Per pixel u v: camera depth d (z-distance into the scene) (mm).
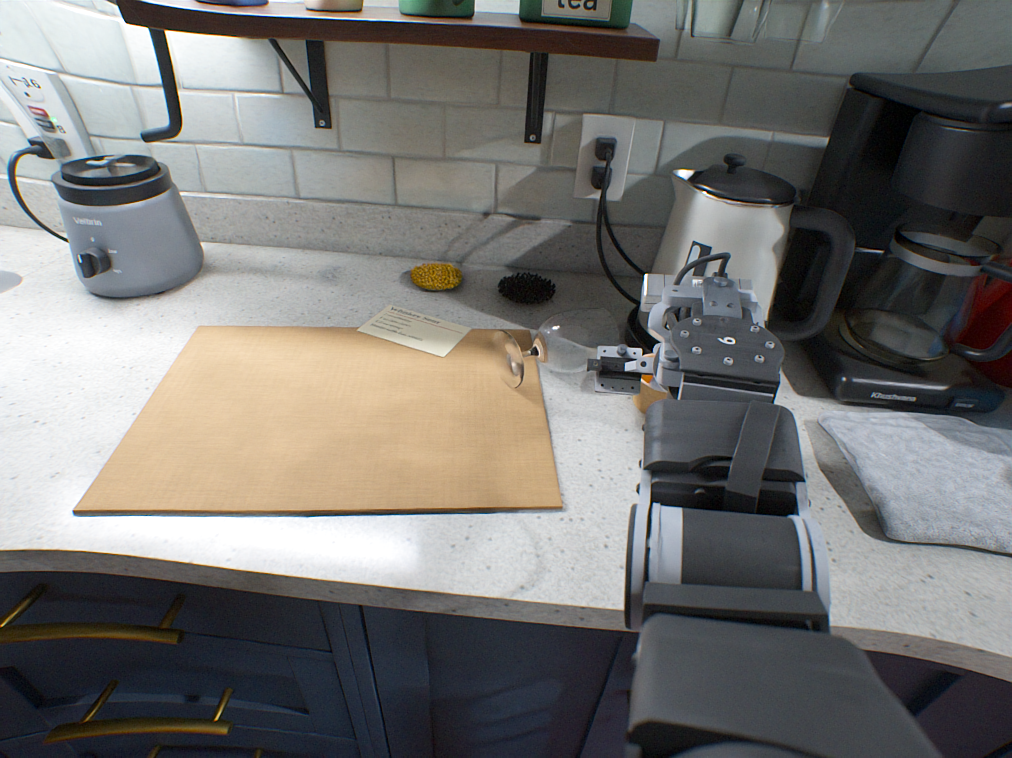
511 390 638
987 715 522
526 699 604
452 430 578
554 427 598
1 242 879
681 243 633
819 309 634
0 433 546
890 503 506
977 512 508
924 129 555
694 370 318
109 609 547
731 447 284
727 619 221
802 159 788
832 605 442
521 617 448
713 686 136
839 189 678
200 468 517
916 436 595
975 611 449
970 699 514
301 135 820
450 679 590
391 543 470
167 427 558
